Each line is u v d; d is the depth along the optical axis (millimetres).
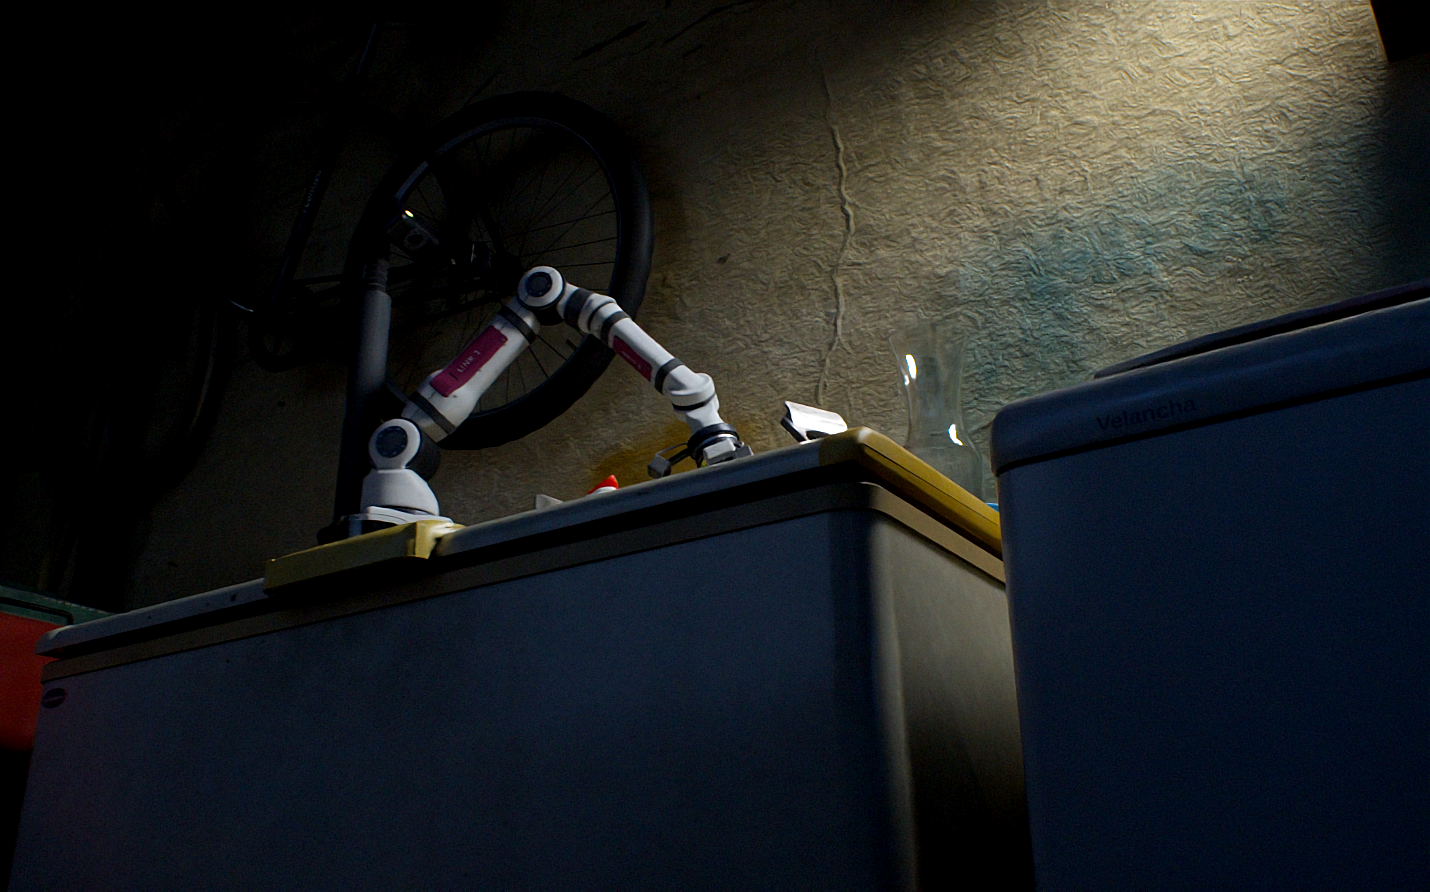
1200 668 829
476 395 1852
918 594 1022
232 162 3150
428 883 1097
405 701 1179
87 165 3531
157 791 1338
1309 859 762
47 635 1540
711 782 974
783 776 942
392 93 2858
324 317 2508
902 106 2051
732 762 969
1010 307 1831
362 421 1905
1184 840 803
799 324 2031
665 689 1024
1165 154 1771
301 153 2990
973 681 1075
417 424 1815
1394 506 796
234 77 3274
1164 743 827
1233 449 861
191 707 1350
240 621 1343
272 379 2776
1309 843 765
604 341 1843
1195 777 811
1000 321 1833
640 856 989
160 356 3058
